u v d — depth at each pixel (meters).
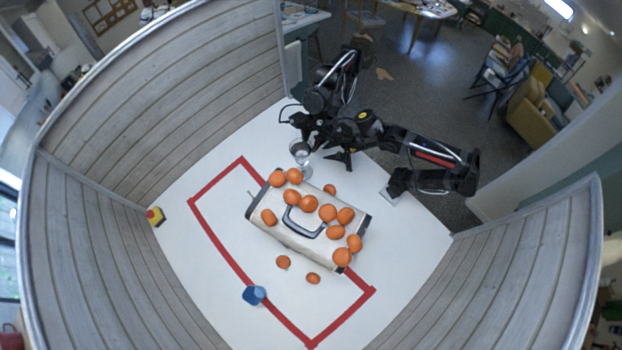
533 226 0.296
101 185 0.507
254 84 0.823
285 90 0.988
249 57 0.697
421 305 0.527
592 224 0.110
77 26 0.972
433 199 1.587
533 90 1.303
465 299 0.365
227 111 0.821
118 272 0.370
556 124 1.700
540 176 0.774
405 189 0.667
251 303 0.558
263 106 0.969
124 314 0.282
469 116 2.005
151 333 0.313
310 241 0.553
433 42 2.767
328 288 0.657
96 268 0.296
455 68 2.440
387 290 0.643
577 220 0.159
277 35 0.696
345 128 0.575
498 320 0.214
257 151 0.896
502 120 2.013
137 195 0.692
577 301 0.079
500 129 1.940
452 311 0.371
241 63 0.693
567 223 0.184
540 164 0.743
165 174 0.766
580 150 0.445
